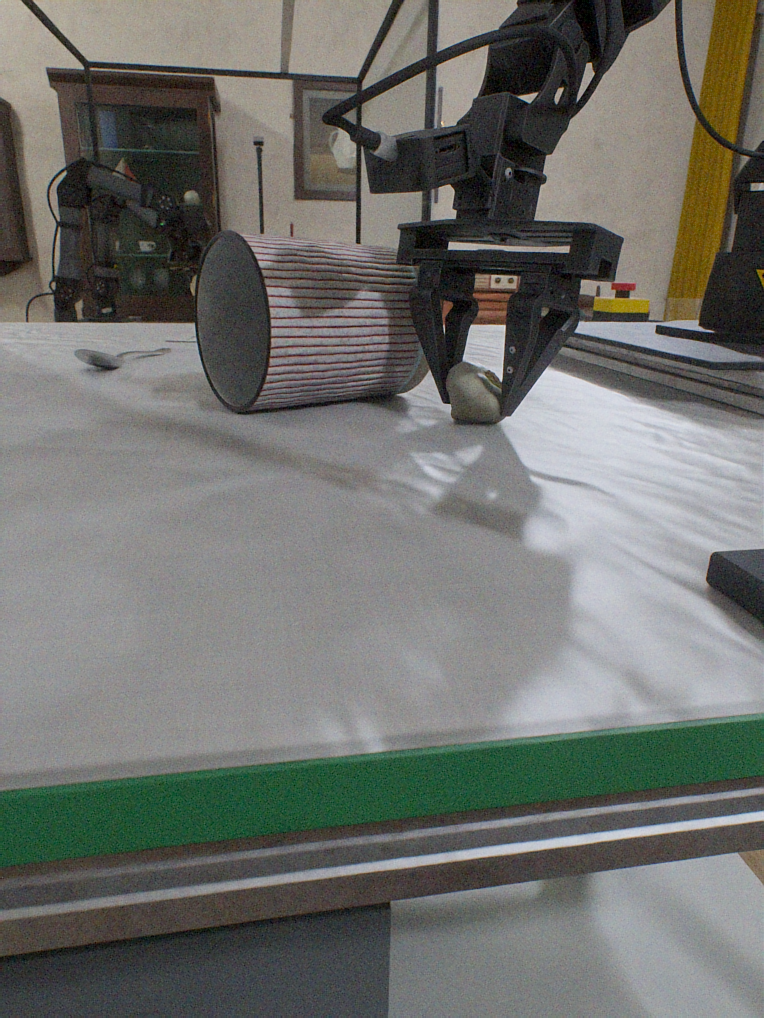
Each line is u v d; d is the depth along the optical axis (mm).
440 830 187
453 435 439
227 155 3640
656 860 194
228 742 155
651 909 911
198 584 230
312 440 419
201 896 170
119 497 312
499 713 167
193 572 239
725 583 227
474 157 405
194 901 170
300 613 212
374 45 2354
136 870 174
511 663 188
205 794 148
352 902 179
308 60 3553
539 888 939
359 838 183
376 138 346
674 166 4004
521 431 453
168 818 149
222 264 504
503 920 892
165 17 3401
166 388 579
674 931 882
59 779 143
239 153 3645
